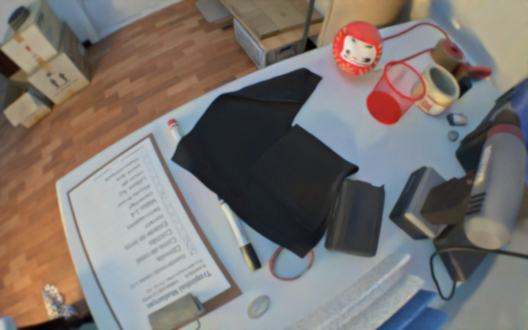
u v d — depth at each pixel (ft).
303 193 1.213
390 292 0.950
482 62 1.774
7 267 2.819
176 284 1.024
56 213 3.355
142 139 1.303
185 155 1.200
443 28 2.012
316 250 1.123
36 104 3.743
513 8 1.182
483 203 0.533
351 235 0.997
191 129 1.331
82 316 1.385
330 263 1.100
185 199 1.197
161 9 5.411
